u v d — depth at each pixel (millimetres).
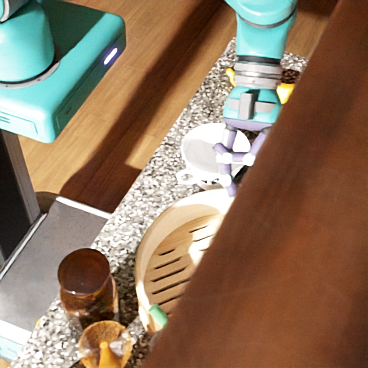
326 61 318
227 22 2716
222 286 236
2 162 1482
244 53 768
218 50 2597
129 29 2688
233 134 805
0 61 1031
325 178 269
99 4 2803
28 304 1583
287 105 298
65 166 2201
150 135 2295
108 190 2132
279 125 289
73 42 1140
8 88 1061
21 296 1597
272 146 281
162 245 884
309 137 284
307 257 244
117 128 2316
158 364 217
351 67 315
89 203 2097
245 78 768
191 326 226
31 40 1027
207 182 924
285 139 284
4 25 994
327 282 237
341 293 234
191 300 232
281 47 766
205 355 219
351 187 266
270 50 759
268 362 217
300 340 222
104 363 714
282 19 755
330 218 256
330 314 229
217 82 1125
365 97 301
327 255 245
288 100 300
